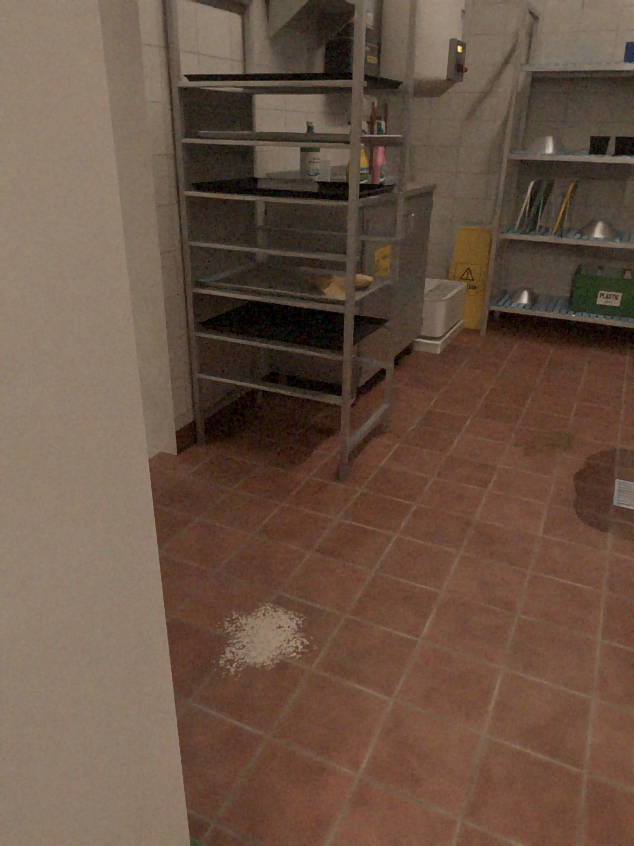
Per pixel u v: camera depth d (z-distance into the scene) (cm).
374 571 180.7
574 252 393.4
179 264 220.5
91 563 28.7
